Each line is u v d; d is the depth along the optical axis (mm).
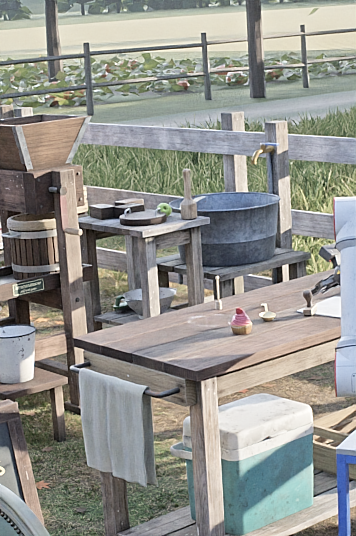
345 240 3309
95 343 3833
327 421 4512
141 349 3737
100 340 3863
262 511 3969
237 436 3856
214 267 6525
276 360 3748
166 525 4045
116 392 3640
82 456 5338
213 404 3583
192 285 6295
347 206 3330
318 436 4490
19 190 5779
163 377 3598
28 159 5702
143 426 3616
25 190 5741
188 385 3539
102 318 6440
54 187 5710
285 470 4010
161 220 6159
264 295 4307
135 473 3641
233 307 4169
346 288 3287
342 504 3193
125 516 4031
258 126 15704
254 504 3940
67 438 5575
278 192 6901
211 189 11070
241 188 7651
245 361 3604
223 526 3671
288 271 6774
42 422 5768
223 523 3669
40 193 5703
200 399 3556
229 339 3781
